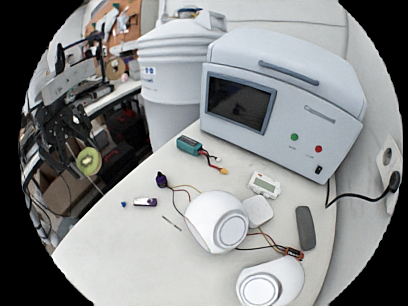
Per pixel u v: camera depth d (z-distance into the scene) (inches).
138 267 7.49
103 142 56.02
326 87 9.28
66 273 3.38
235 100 14.29
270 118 13.63
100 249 7.59
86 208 29.07
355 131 8.68
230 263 8.64
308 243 8.87
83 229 8.31
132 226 10.00
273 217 11.63
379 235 2.79
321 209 11.87
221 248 7.19
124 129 47.84
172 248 9.23
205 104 16.62
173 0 29.58
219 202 8.15
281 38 13.20
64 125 6.13
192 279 7.51
